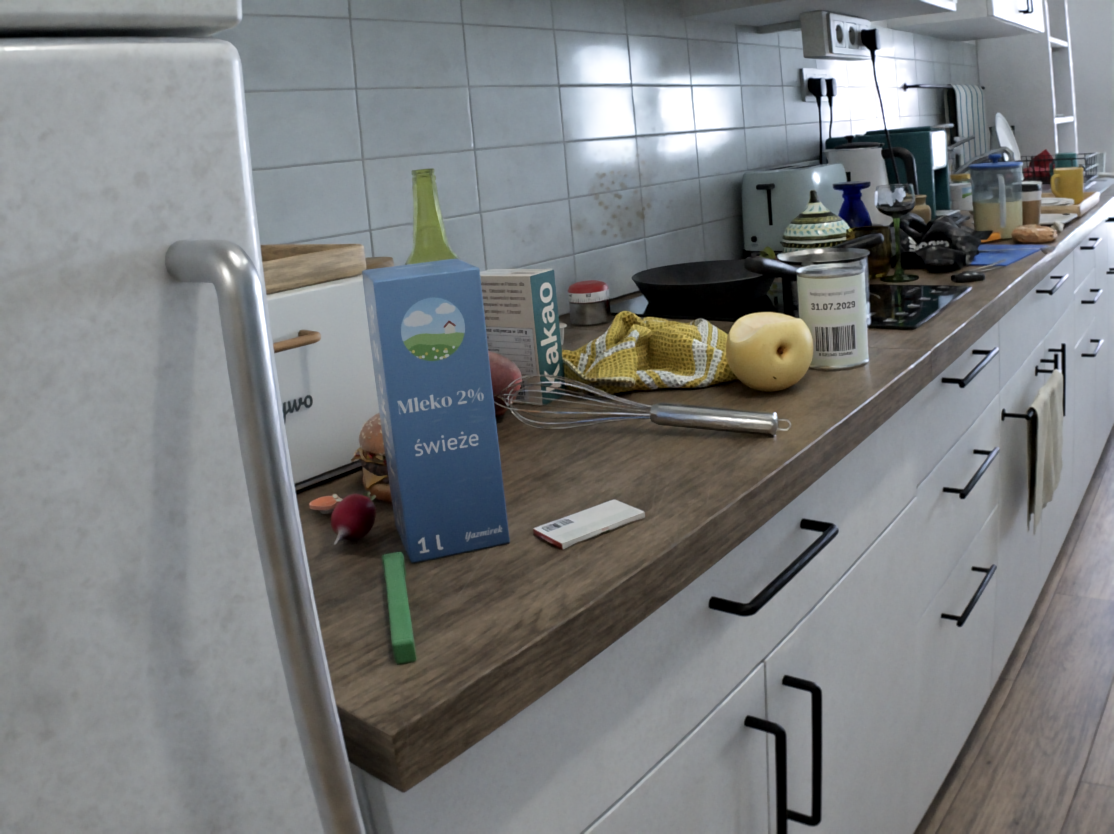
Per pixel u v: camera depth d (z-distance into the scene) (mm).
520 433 867
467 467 603
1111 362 2714
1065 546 2233
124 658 303
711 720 671
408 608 502
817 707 749
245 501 350
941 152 2112
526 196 1397
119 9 311
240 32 1011
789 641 778
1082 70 4735
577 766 540
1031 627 1878
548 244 1435
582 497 692
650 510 655
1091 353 2333
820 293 983
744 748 715
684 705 640
